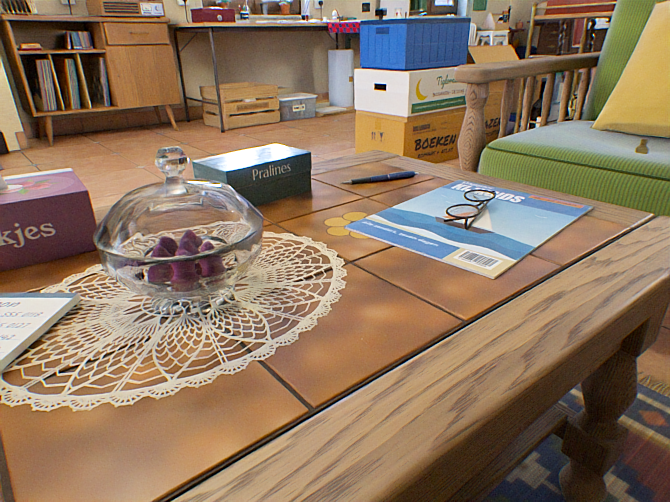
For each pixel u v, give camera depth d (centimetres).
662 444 86.0
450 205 64.9
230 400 31.5
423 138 256.4
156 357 35.8
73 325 39.6
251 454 27.6
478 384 32.5
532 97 135.2
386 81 246.2
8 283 47.1
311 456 27.2
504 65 117.6
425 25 235.8
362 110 266.7
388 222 59.5
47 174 57.0
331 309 41.4
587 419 69.1
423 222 59.3
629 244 53.0
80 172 263.7
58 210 50.4
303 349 36.4
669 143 112.7
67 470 26.8
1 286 46.5
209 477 26.6
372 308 41.6
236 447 27.9
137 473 26.5
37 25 330.8
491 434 30.8
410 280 46.2
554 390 35.8
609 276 46.3
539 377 33.5
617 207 63.9
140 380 33.5
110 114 378.3
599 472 68.8
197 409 30.8
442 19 240.9
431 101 250.2
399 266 49.0
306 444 28.0
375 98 255.5
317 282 45.9
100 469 26.8
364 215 62.8
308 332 38.4
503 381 32.8
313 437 28.5
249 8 424.6
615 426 68.0
